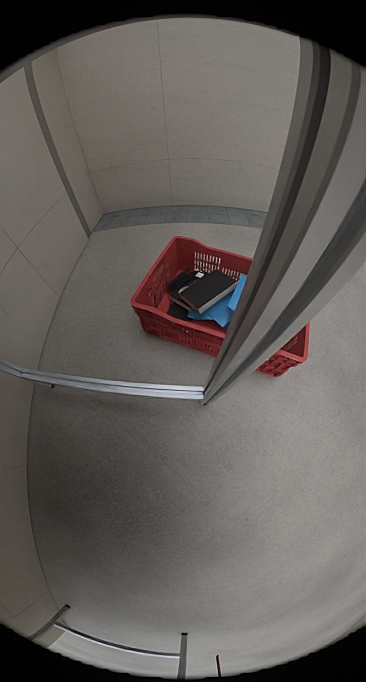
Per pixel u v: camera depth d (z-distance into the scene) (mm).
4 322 514
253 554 399
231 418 636
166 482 552
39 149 366
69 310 843
